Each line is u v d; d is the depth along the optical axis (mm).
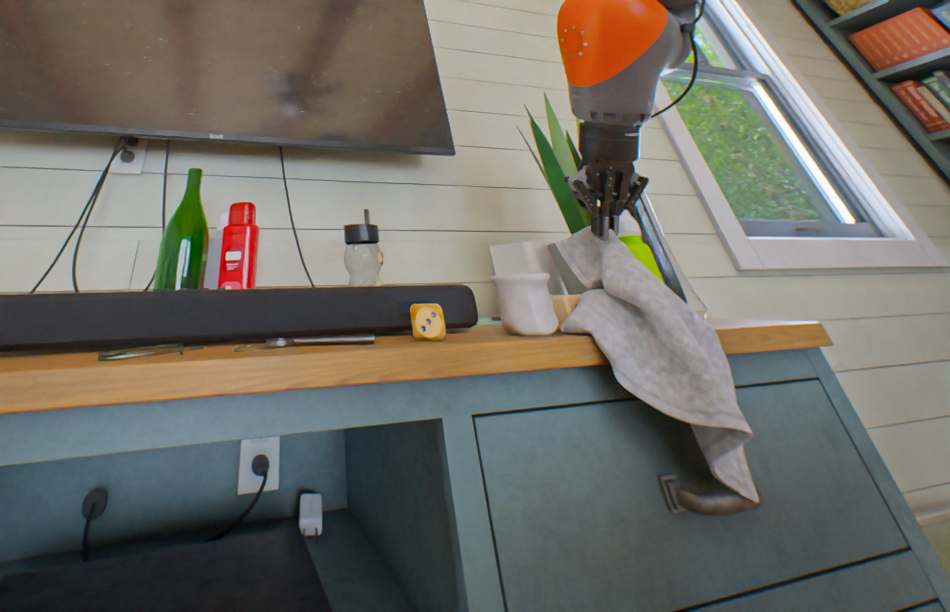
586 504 420
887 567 461
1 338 458
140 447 359
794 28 2067
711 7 2114
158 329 499
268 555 475
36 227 804
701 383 419
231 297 536
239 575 442
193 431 373
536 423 447
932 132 1749
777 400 532
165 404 378
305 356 409
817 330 581
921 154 1755
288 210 946
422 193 1056
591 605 380
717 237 1229
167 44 956
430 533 442
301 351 429
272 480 667
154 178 908
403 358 430
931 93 1749
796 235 1377
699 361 428
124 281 794
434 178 1088
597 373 491
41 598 416
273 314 538
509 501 405
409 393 431
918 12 1811
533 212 1111
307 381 398
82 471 626
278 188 967
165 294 525
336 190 1001
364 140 956
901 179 1622
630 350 475
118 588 427
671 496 438
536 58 1445
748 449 490
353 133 958
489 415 442
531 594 374
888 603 443
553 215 1122
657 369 461
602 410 471
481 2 1533
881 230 1490
